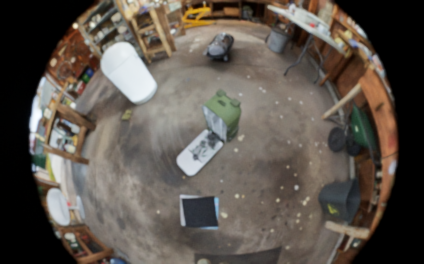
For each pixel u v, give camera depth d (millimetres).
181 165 830
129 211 740
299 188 711
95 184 828
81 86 1557
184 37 1527
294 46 1330
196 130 920
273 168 785
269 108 934
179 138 910
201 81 1079
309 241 511
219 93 576
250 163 812
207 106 570
